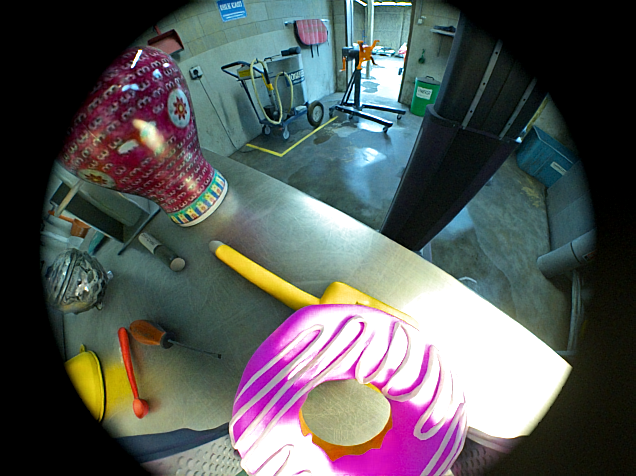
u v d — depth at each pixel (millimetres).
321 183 1457
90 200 171
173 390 115
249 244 179
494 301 827
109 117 59
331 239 168
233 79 1363
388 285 141
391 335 52
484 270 927
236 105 1599
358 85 1614
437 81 1484
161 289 168
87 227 396
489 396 84
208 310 150
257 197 211
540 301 735
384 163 1492
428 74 1581
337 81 2485
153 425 96
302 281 152
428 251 806
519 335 98
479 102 200
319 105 1773
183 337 140
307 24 1320
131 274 187
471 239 1040
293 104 1621
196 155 161
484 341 105
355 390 108
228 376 121
